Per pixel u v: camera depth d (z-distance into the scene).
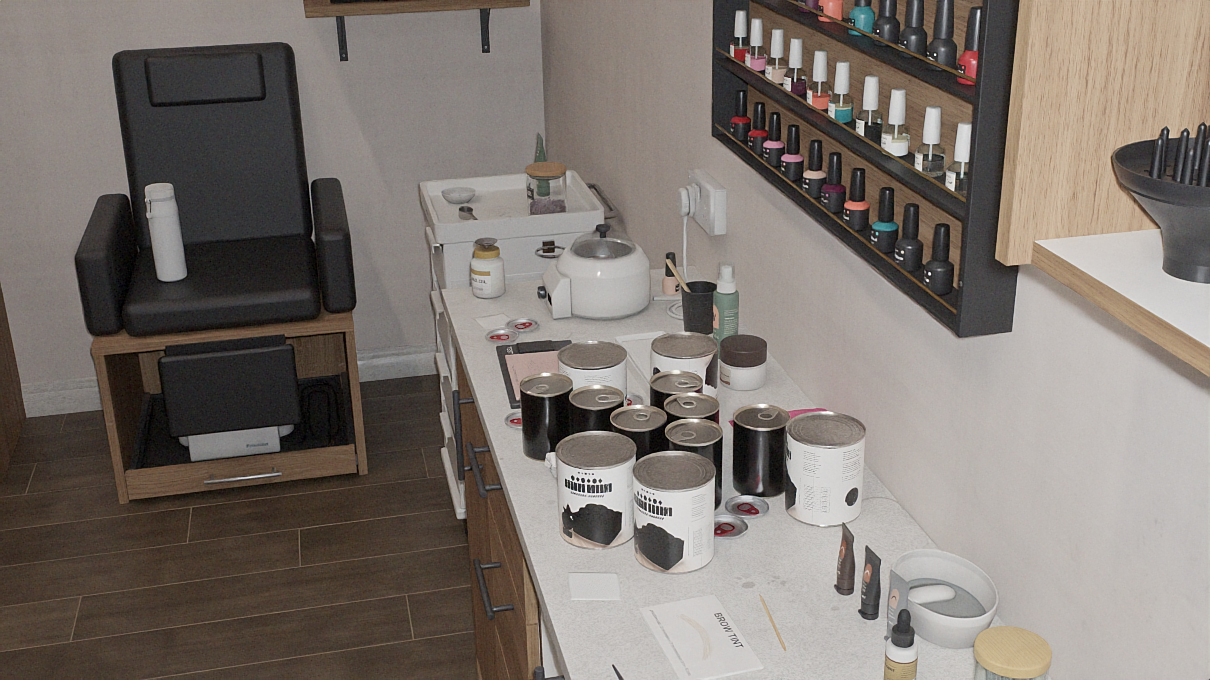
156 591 3.333
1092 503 1.373
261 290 3.632
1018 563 1.538
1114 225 1.047
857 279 1.912
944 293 1.580
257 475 3.721
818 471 1.758
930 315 1.694
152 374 4.252
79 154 4.014
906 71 1.548
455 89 4.187
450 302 2.567
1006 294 1.475
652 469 1.699
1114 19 0.983
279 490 3.789
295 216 4.060
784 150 2.098
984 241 1.445
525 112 4.262
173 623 3.207
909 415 1.787
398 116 4.179
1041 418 1.454
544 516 1.826
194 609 3.258
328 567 3.418
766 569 1.696
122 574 3.407
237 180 4.002
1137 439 1.285
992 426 1.564
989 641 1.389
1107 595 1.364
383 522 3.617
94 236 3.624
